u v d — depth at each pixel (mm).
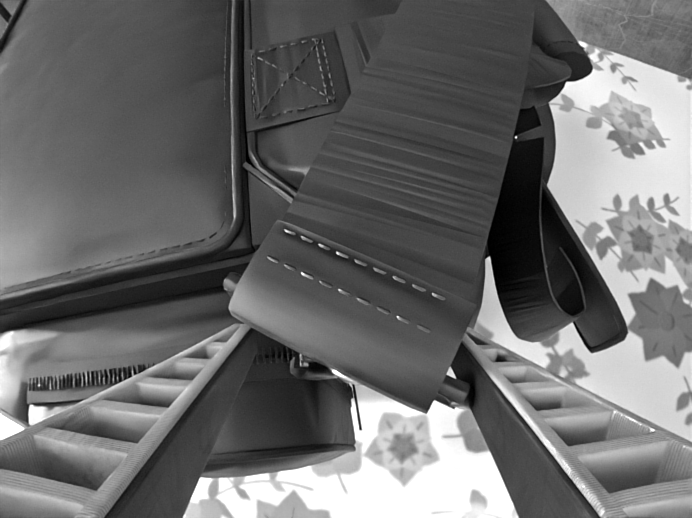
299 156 117
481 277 135
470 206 81
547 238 169
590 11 571
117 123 130
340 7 142
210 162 119
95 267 113
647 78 355
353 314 73
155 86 135
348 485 251
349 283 75
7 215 122
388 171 87
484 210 81
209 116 126
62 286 110
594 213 304
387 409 267
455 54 99
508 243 163
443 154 87
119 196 118
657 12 516
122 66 143
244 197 116
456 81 96
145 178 119
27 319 126
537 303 150
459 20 105
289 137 120
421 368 68
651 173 312
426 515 238
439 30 103
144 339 121
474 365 74
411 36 104
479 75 96
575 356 265
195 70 137
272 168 117
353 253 77
